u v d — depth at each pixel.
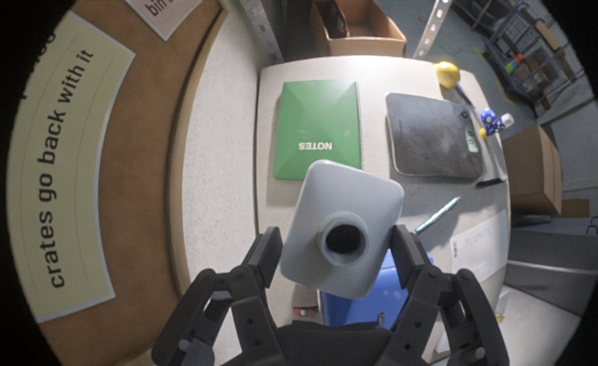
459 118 0.247
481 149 0.249
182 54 0.109
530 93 0.557
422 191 0.267
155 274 0.089
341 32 0.348
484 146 0.248
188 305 0.053
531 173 0.444
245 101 0.293
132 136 0.077
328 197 0.106
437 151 0.251
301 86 0.304
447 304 0.054
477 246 0.235
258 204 0.307
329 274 0.104
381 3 1.122
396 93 0.270
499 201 0.232
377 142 0.286
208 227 0.184
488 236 0.231
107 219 0.057
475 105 0.256
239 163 0.274
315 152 0.288
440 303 0.056
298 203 0.115
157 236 0.100
